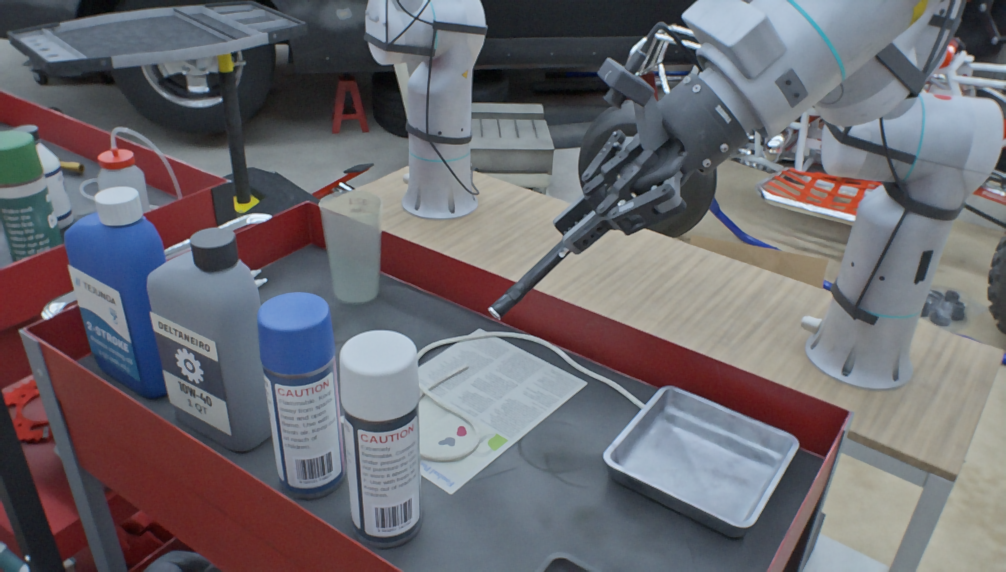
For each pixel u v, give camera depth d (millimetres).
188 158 3582
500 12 3519
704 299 1435
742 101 659
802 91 646
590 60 3747
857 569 1605
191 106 3530
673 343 927
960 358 1309
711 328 1357
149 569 1155
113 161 1180
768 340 1333
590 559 744
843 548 1649
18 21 3185
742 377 892
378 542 743
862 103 780
